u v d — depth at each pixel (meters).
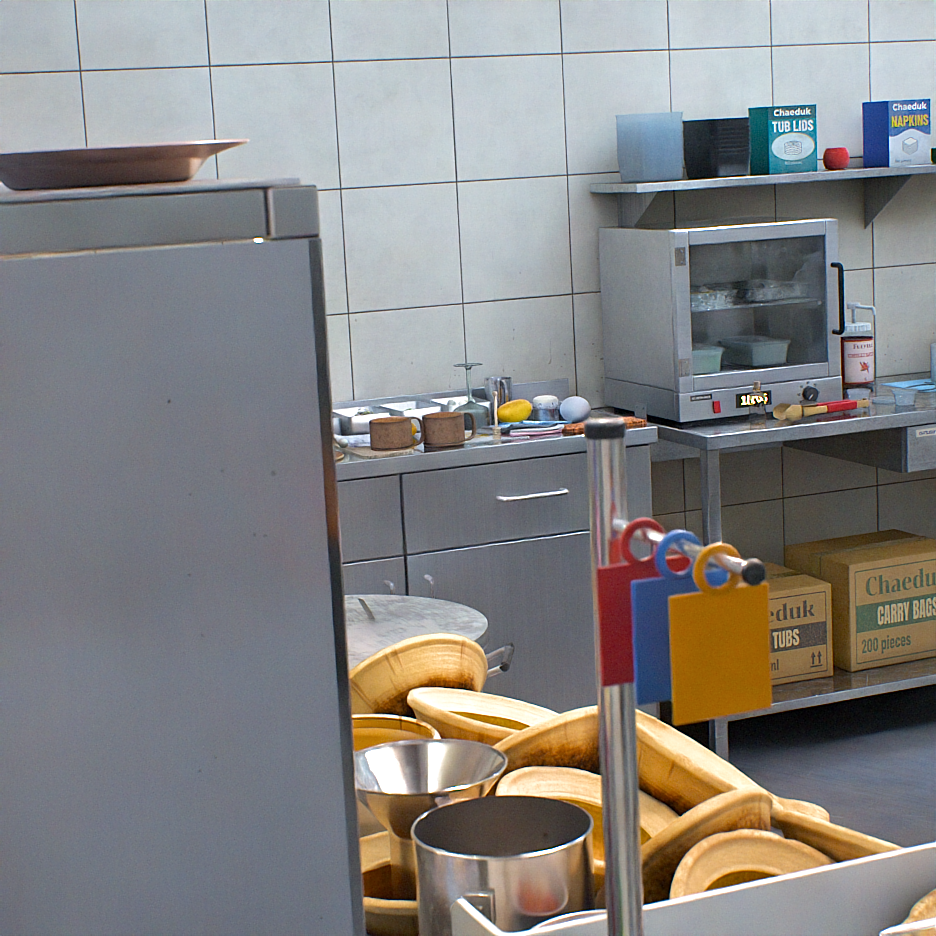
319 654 1.494
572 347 5.071
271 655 1.479
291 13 4.670
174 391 1.423
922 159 5.196
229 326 1.433
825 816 2.378
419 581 4.455
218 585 1.456
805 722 5.207
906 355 5.470
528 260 4.991
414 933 1.994
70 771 1.431
